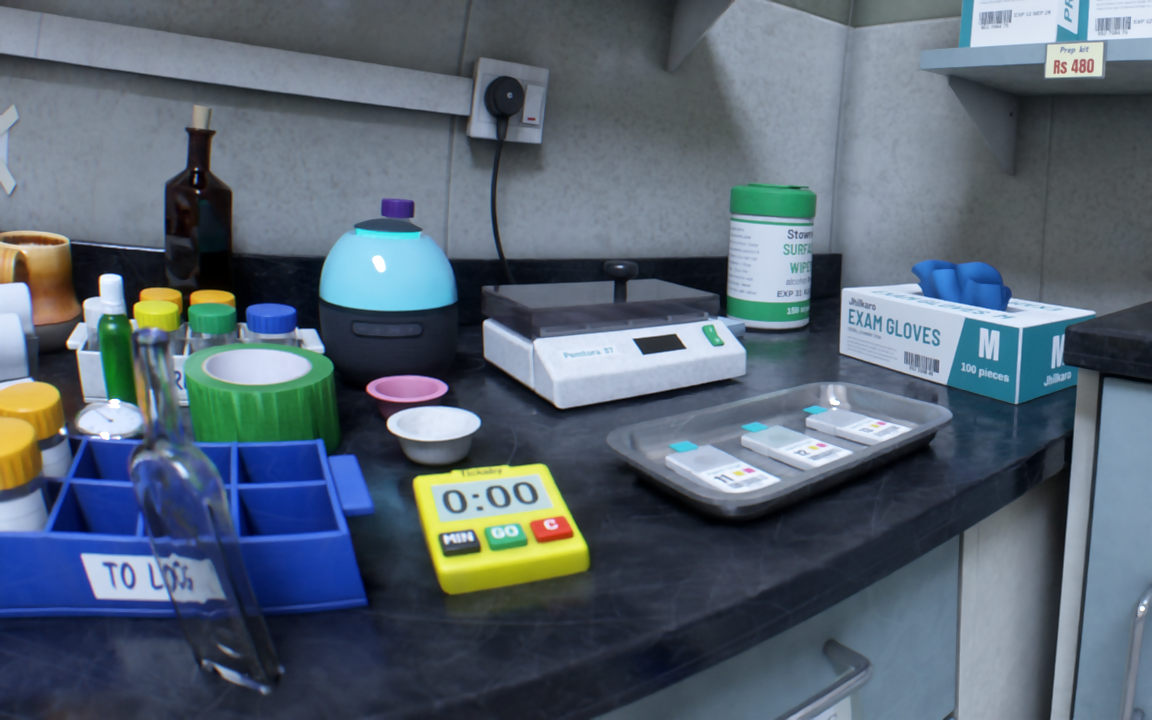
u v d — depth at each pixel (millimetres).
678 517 308
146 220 262
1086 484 508
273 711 72
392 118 520
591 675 180
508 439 349
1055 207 935
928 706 409
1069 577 508
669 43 824
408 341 364
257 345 252
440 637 159
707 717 253
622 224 777
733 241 794
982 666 468
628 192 784
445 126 574
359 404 322
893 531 337
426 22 546
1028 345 597
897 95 1077
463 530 209
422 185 553
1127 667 419
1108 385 483
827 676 327
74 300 141
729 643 238
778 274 790
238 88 362
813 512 342
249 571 109
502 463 315
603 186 753
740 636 244
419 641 150
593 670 181
